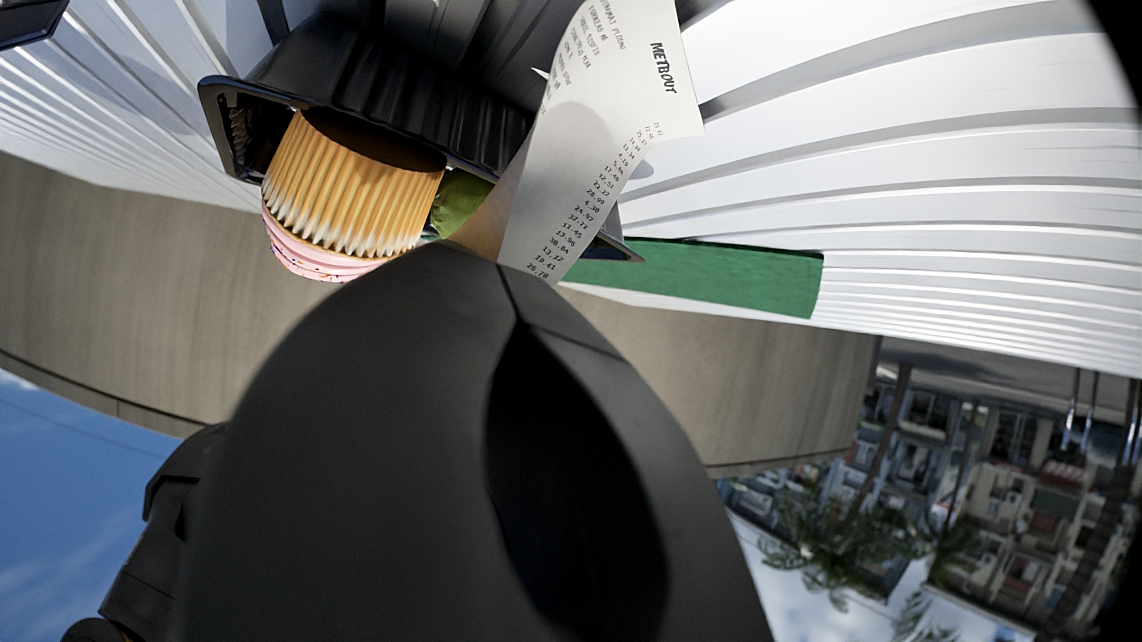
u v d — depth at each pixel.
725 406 1.320
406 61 0.100
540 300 0.072
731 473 1.396
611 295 0.825
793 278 0.265
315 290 0.760
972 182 0.068
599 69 0.093
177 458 0.198
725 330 1.269
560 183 0.125
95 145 0.180
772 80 0.087
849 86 0.067
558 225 0.127
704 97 0.101
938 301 0.182
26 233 0.353
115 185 0.387
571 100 0.102
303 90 0.078
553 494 0.055
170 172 0.298
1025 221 0.060
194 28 0.075
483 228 0.111
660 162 0.159
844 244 0.171
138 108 0.134
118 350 0.551
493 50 0.103
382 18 0.099
